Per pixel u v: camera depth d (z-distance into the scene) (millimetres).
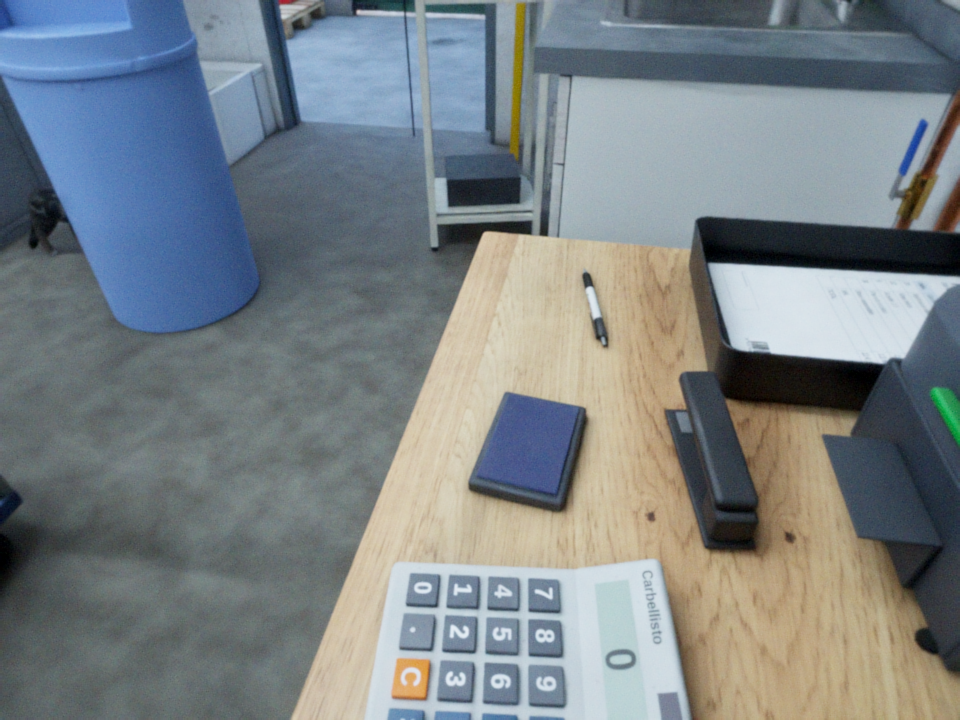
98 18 1460
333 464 1489
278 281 2111
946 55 889
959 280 688
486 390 578
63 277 2138
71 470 1479
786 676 379
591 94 983
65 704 1077
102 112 1485
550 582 406
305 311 1975
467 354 619
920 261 704
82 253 2263
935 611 390
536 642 376
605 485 492
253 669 1121
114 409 1638
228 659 1135
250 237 2347
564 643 379
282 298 2032
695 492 478
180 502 1406
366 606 415
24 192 2349
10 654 1144
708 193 1046
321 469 1477
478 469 490
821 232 703
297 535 1337
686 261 753
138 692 1092
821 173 991
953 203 762
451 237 2339
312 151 2996
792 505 476
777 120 955
